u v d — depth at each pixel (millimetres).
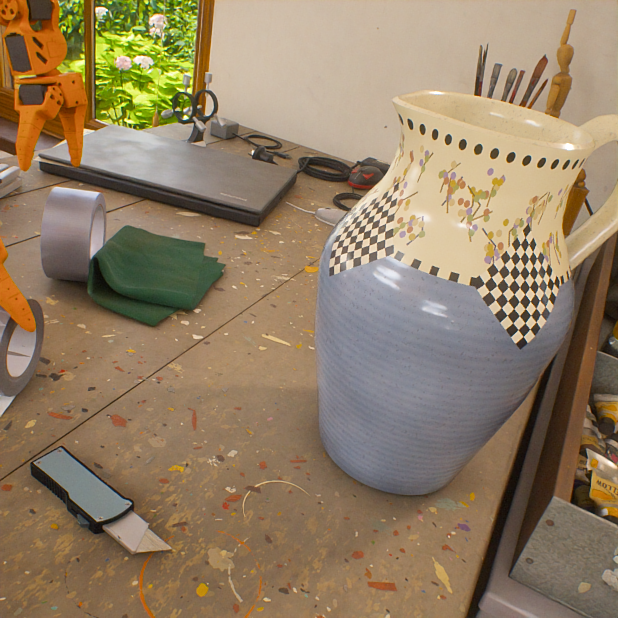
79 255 664
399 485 507
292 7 1334
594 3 1082
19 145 620
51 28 634
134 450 512
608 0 1071
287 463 532
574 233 490
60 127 2000
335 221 1015
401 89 1298
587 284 1044
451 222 395
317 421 587
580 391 603
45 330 630
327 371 481
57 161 968
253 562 441
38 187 934
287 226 982
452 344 398
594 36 1102
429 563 469
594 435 614
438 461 482
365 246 424
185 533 451
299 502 497
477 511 524
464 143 374
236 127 1349
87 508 440
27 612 381
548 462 570
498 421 463
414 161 407
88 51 1834
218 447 533
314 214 1049
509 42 1168
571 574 483
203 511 471
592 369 645
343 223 463
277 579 433
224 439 543
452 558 477
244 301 755
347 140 1400
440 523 505
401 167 420
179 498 478
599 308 781
